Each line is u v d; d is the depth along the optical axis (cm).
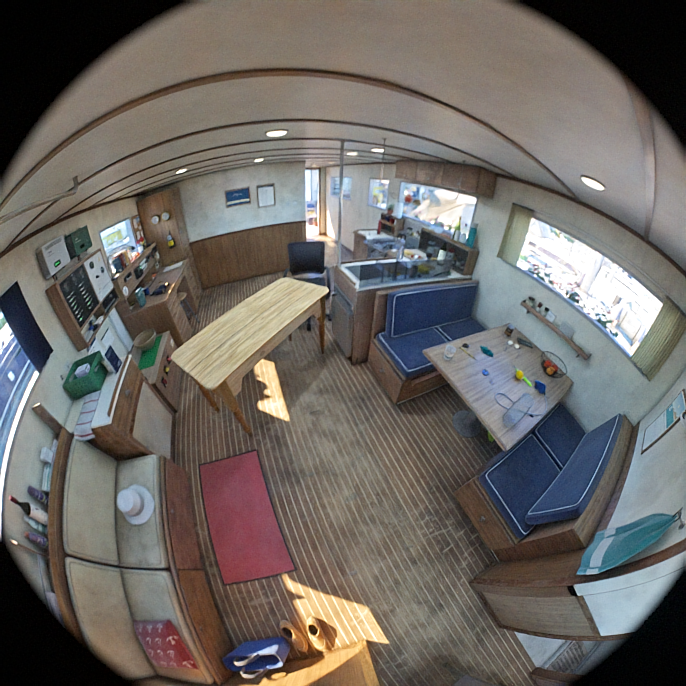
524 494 102.3
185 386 208.4
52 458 44.5
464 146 89.4
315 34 11.2
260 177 282.7
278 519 131.6
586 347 126.1
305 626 75.9
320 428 188.7
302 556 114.1
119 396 97.9
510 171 115.2
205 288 367.5
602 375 114.0
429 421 197.1
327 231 608.7
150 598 42.5
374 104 50.2
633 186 20.2
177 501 106.4
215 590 83.6
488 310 221.8
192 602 57.1
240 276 386.6
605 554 24.5
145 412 126.0
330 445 177.9
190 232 289.9
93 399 87.2
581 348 128.9
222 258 348.1
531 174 94.8
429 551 117.4
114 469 89.4
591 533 46.5
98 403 87.0
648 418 66.4
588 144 20.8
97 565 32.9
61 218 55.3
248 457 163.3
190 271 288.2
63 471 48.0
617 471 64.7
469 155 106.4
